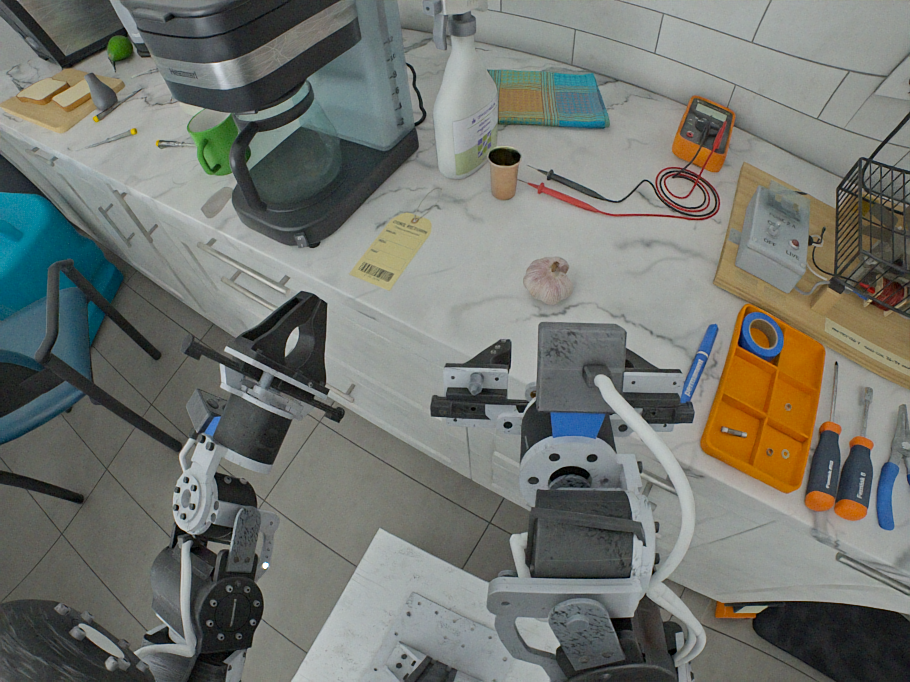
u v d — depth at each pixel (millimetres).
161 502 1354
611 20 678
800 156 666
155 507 1346
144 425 1246
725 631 1080
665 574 179
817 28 516
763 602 929
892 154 575
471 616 773
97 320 1689
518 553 212
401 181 653
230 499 343
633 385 302
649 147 674
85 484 1383
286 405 373
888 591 510
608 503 198
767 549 633
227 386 344
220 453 339
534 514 195
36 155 1013
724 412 462
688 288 544
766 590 785
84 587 1208
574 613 169
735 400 454
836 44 518
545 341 223
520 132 696
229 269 948
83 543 1279
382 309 550
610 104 733
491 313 540
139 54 991
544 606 180
